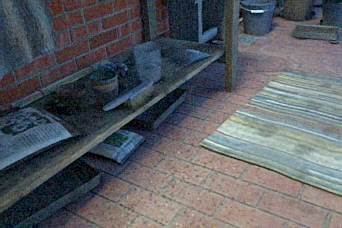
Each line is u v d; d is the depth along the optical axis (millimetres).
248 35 2774
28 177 950
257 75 2065
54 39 762
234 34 1732
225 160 1355
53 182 1283
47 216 1135
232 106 1742
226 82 1868
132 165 1357
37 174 960
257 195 1177
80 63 1661
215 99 1818
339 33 2698
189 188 1224
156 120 1555
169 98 1844
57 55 1536
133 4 1889
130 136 1478
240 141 1451
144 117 1680
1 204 862
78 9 1580
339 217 1074
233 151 1390
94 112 1262
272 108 1688
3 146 995
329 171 1255
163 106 1770
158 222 1095
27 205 1183
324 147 1389
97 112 1261
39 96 1391
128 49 1940
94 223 1104
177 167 1332
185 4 2014
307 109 1665
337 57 2257
